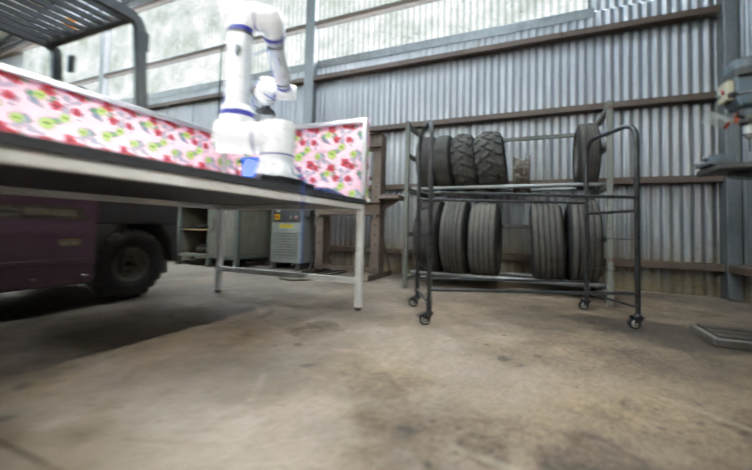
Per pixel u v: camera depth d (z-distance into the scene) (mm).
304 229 4468
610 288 2639
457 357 1524
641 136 3468
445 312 2352
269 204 2670
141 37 2572
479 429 976
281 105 5232
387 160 4512
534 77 3870
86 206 2236
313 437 921
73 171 891
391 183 4475
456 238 3160
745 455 887
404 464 823
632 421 1036
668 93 3391
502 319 2200
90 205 2256
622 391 1232
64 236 2131
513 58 3973
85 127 2062
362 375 1316
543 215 2978
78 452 840
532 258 2983
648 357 1579
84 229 2226
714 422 1040
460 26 4233
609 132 2320
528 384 1271
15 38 8525
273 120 1648
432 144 2071
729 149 3076
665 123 3394
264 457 837
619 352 1637
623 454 880
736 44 3092
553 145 3775
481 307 2531
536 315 2326
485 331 1929
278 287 3165
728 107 1920
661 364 1497
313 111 4917
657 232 3374
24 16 2574
